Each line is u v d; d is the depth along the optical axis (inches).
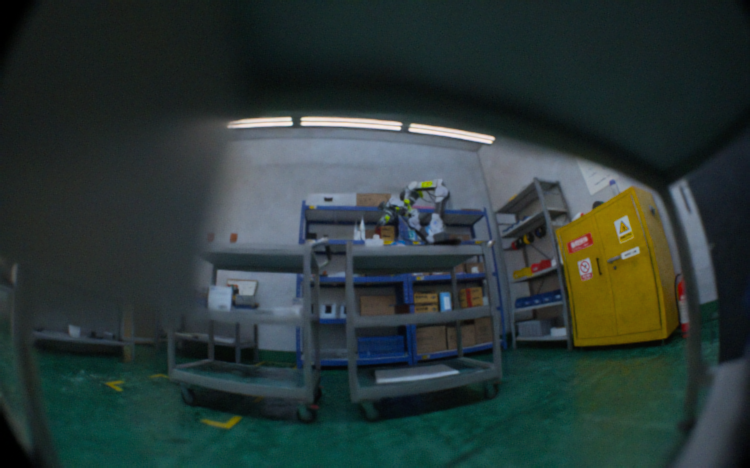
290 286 112.24
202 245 5.82
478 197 151.96
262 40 7.14
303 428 32.96
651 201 46.48
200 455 16.29
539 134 11.15
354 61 8.88
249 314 39.54
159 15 2.10
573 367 47.67
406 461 23.09
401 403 48.16
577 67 8.07
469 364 51.63
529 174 114.20
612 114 10.39
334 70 9.22
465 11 6.62
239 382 34.67
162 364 51.52
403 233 113.25
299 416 35.34
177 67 3.42
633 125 10.73
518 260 123.42
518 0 5.74
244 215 120.16
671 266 39.21
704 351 15.27
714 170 10.48
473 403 42.44
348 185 137.93
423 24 7.31
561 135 11.69
